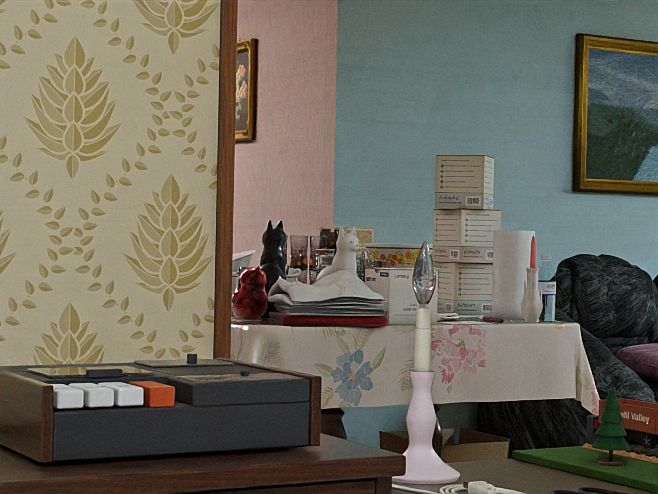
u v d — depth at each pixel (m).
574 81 6.524
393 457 1.473
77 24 1.775
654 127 6.751
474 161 4.606
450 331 4.117
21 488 1.278
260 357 3.822
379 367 4.000
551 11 6.451
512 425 5.931
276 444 1.478
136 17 1.814
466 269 4.638
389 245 4.874
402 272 4.125
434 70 6.143
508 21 6.334
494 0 6.294
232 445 1.453
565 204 6.510
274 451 1.486
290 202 6.238
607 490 1.729
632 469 1.849
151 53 1.825
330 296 3.946
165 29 1.834
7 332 1.738
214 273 1.874
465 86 6.225
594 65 6.564
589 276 6.100
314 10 6.075
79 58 1.777
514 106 6.358
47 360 1.764
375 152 6.004
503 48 6.323
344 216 5.934
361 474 1.454
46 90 1.757
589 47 6.539
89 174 1.786
